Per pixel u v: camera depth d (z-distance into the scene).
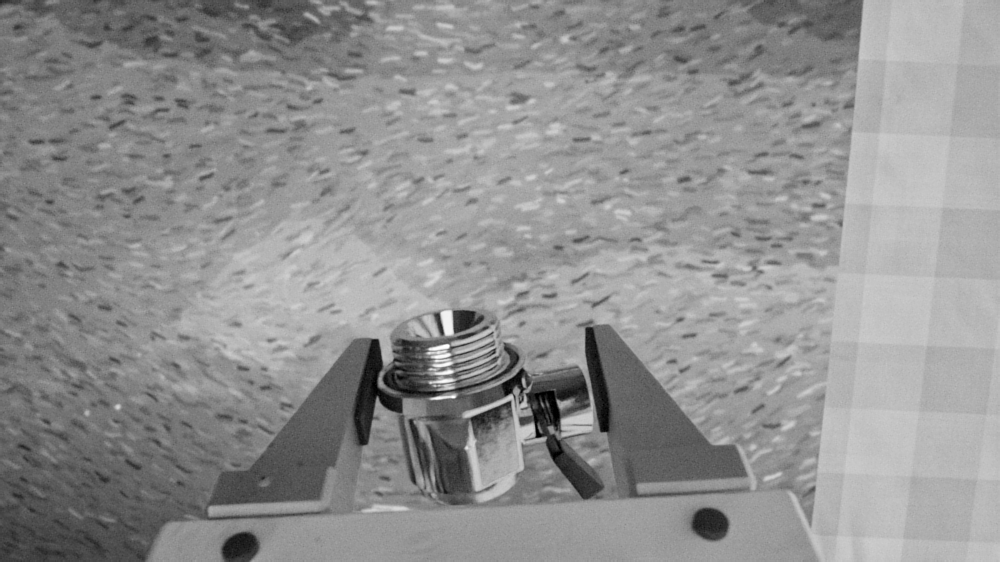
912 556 0.355
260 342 0.354
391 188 0.342
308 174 0.343
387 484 0.360
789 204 0.335
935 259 0.337
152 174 0.346
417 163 0.340
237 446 0.361
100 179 0.347
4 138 0.346
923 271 0.338
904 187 0.333
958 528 0.352
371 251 0.346
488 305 0.347
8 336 0.359
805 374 0.345
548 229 0.341
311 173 0.342
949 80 0.326
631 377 0.169
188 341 0.355
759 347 0.344
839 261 0.339
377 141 0.339
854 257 0.338
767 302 0.341
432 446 0.172
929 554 0.355
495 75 0.333
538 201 0.340
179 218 0.348
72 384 0.360
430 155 0.339
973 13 0.322
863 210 0.335
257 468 0.147
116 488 0.366
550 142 0.336
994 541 0.352
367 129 0.339
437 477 0.175
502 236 0.343
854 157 0.332
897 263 0.338
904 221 0.335
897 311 0.340
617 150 0.335
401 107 0.337
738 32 0.327
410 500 0.361
